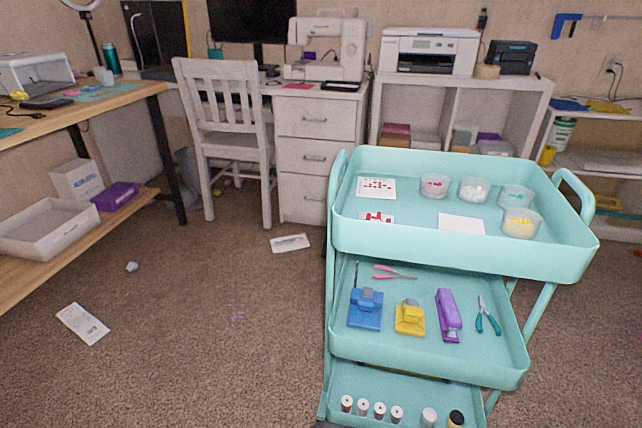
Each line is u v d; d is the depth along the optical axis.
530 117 1.595
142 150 2.254
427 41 1.487
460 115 1.979
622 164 1.691
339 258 0.901
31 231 1.385
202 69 1.461
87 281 1.511
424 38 1.484
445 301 0.828
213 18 1.842
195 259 1.644
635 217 1.750
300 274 1.560
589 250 0.491
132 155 2.171
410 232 0.540
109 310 1.371
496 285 0.893
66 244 1.392
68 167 1.614
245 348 1.227
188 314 1.357
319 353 1.212
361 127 1.605
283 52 2.027
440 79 1.551
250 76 1.439
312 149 1.623
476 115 1.960
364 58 1.597
